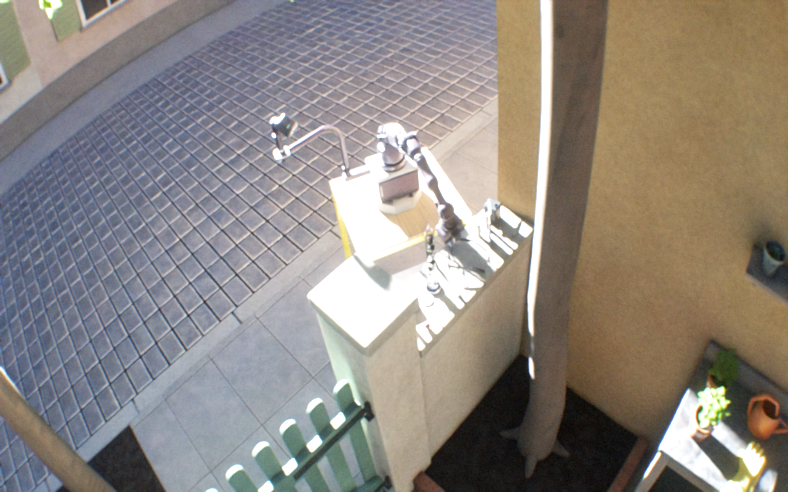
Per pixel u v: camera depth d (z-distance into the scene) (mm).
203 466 2625
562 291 1426
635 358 2116
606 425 2432
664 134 1499
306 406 2839
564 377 1868
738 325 1568
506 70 1901
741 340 1581
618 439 2363
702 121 1354
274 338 3183
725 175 1370
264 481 2548
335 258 3576
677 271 1717
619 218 1835
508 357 2706
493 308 2272
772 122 1139
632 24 1385
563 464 2338
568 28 758
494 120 4452
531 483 2302
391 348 1716
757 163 1247
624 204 1783
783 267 1288
